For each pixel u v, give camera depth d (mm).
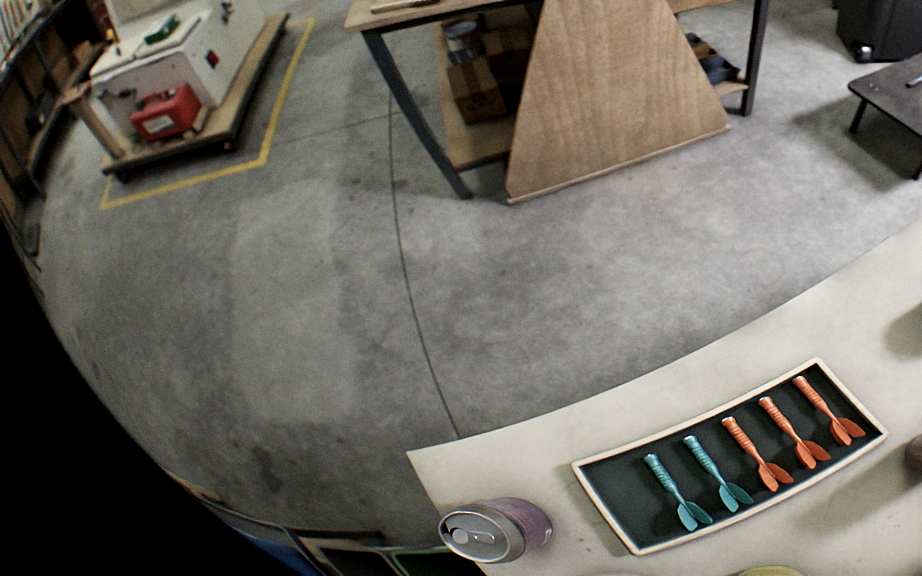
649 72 1395
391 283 1008
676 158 1688
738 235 1387
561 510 192
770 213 1482
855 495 229
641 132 1547
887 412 313
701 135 1766
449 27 1783
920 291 449
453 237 1219
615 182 1545
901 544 169
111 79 780
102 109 1047
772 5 3037
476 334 937
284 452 341
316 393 587
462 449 227
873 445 271
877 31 2285
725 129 1831
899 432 291
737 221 1440
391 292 981
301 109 1603
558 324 1022
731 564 157
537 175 1374
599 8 1149
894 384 342
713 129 1788
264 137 1388
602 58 1254
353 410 594
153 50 961
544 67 1155
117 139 843
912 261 489
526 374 862
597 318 1060
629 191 1514
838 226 1445
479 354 883
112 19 900
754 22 1643
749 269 1269
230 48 1500
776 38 2621
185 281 652
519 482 211
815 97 2125
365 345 795
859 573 140
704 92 1612
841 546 175
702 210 1471
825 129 1916
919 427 294
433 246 1170
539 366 893
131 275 484
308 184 1249
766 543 181
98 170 728
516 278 1133
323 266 977
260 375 537
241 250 890
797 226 1437
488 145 1373
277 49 2000
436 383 769
